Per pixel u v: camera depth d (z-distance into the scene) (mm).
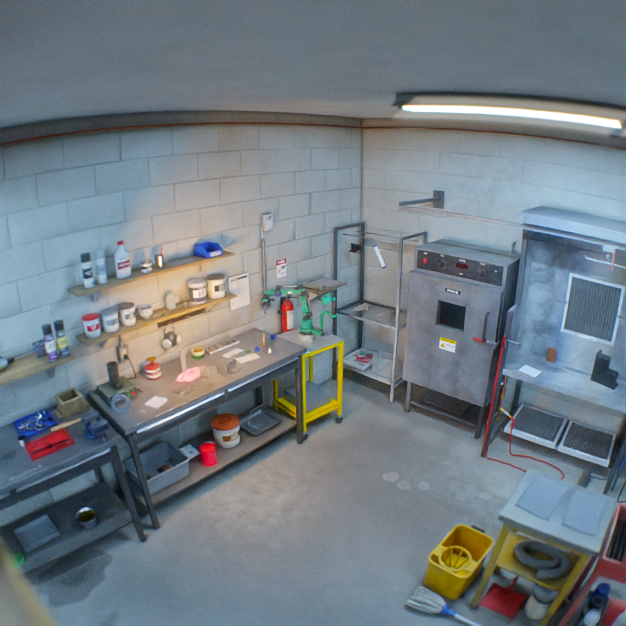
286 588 2421
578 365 3259
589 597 1923
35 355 2432
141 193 2857
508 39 902
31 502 2618
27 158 2190
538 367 3297
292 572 2546
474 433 3897
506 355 3235
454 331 3628
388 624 2132
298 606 2288
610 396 2791
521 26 772
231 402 3940
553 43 845
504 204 3622
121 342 2973
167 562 2566
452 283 3528
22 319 2412
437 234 4167
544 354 3463
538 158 3279
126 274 2786
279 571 2553
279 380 4348
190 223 3215
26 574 2234
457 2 695
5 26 579
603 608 1804
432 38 1009
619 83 1069
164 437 3460
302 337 3832
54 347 2357
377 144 4324
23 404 2503
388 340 4911
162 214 3026
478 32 888
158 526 2849
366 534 2850
